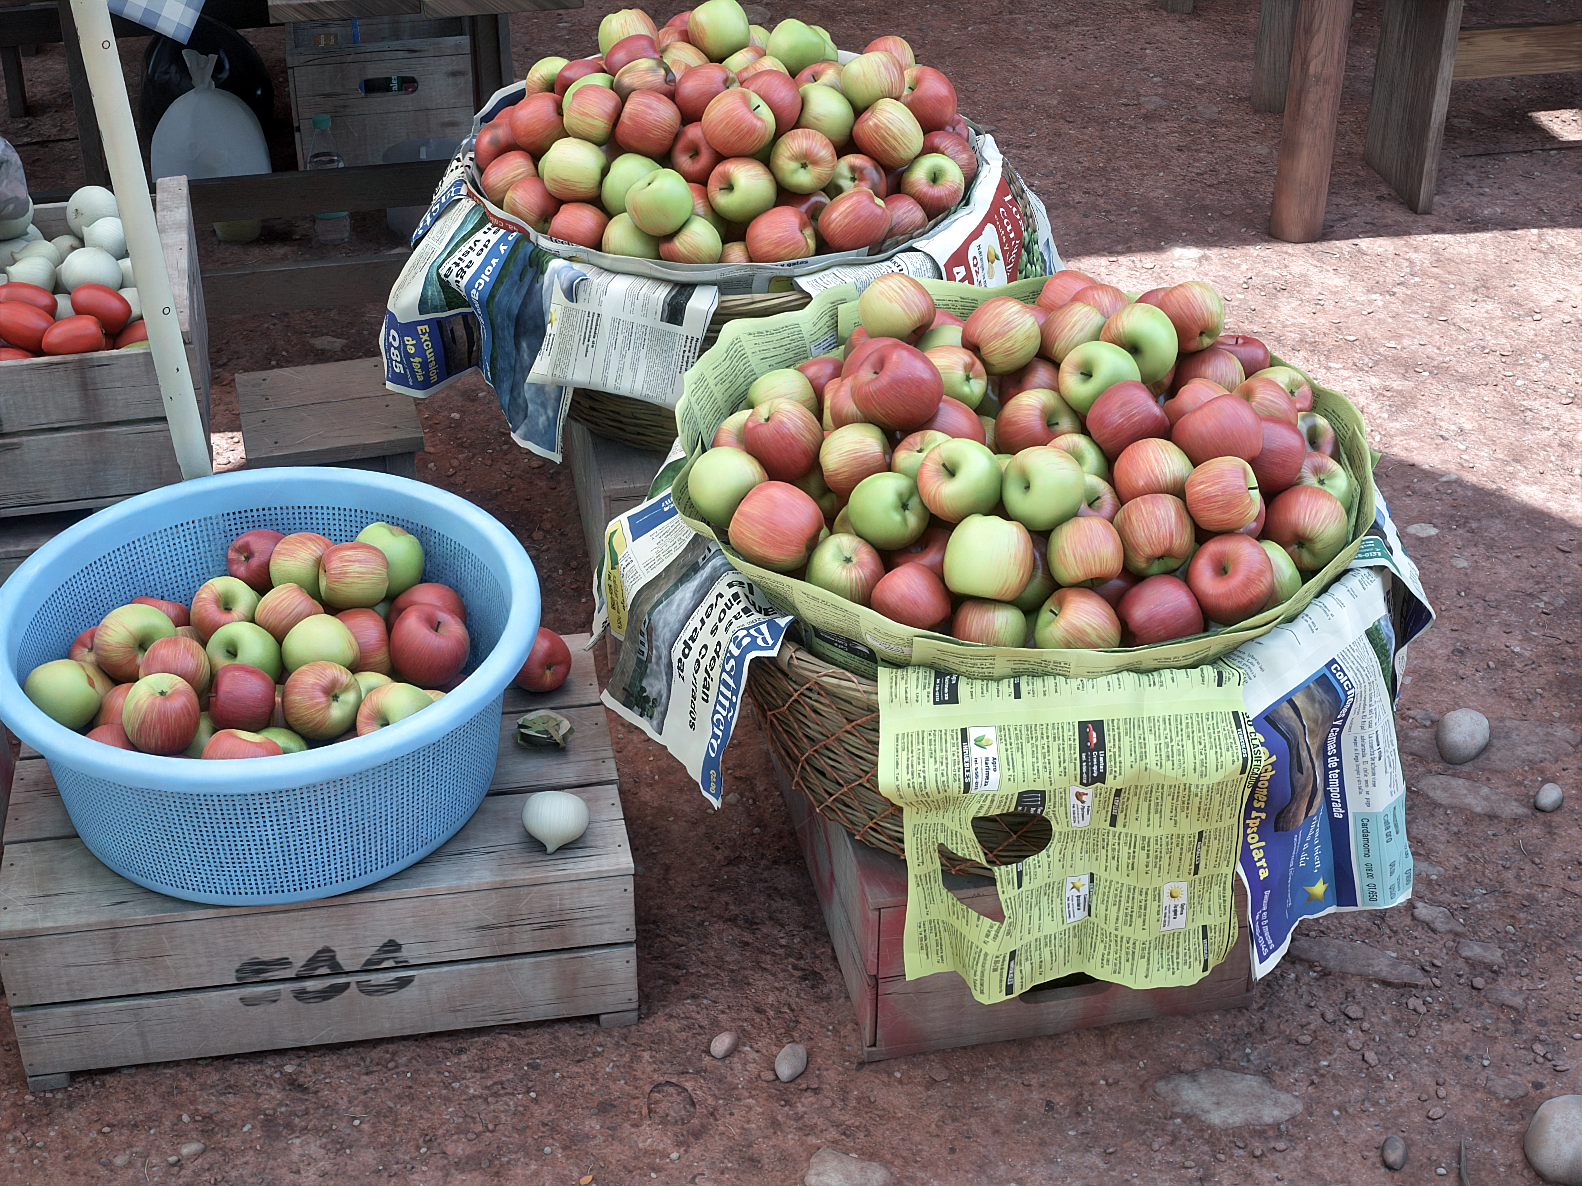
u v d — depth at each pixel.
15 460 2.919
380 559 2.550
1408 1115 2.476
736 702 2.317
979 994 2.274
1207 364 2.498
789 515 2.254
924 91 3.003
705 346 2.847
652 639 2.413
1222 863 2.254
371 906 2.435
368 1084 2.511
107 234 3.063
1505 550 3.369
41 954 2.400
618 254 2.814
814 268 2.801
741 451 2.343
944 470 2.240
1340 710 2.274
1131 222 4.244
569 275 2.801
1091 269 4.096
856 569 2.246
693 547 2.408
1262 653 2.235
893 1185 2.396
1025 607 2.265
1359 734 2.295
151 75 4.406
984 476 2.221
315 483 2.675
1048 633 2.200
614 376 2.818
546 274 2.827
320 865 2.368
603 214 2.864
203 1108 2.481
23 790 2.561
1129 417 2.303
